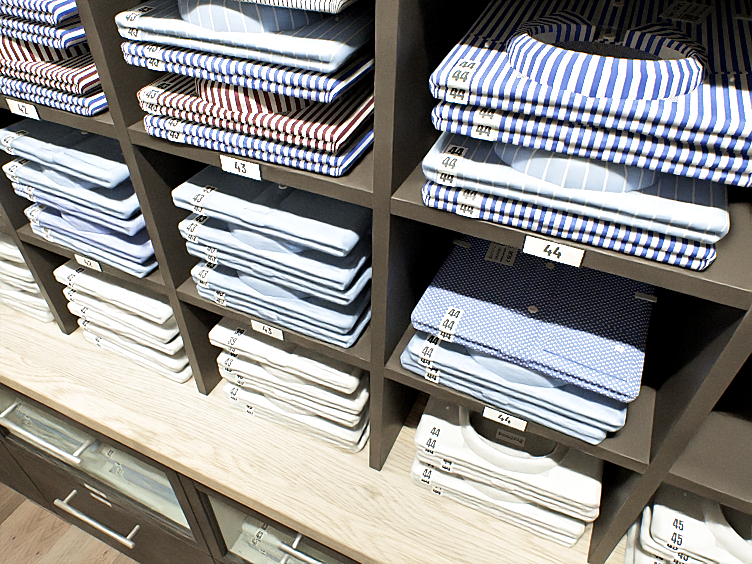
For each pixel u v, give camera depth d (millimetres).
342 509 748
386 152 460
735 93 370
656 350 665
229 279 685
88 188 708
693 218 389
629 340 548
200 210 615
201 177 644
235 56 473
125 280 854
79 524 1484
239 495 772
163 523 1118
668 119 356
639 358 535
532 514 701
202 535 1037
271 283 648
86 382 907
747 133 343
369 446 761
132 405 873
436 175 452
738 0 503
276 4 429
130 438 829
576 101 372
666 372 595
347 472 790
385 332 600
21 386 909
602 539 655
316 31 465
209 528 990
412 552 706
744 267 418
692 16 473
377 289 564
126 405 873
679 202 401
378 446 750
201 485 871
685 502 637
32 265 879
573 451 686
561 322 566
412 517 741
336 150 491
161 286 747
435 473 741
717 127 348
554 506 673
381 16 393
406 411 841
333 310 644
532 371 550
